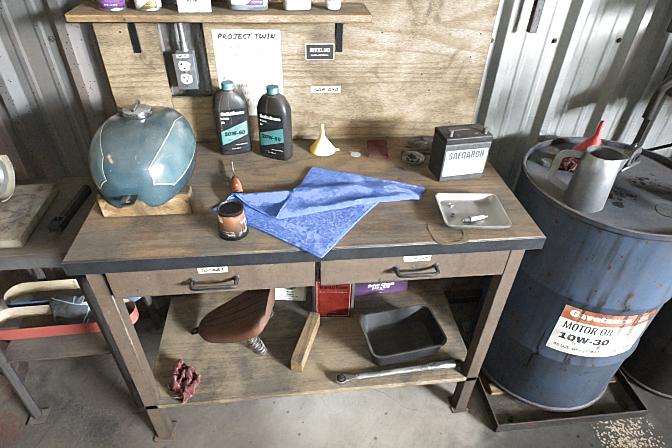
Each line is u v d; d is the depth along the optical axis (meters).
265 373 1.580
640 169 1.480
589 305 1.358
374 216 1.205
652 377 1.776
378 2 1.306
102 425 1.637
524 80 1.570
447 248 1.140
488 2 1.342
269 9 1.200
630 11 1.463
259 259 1.090
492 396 1.772
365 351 1.667
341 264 1.154
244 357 1.631
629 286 1.294
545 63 1.540
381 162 1.440
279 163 1.416
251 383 1.548
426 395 1.772
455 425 1.676
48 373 1.800
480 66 1.462
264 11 1.180
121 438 1.601
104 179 1.037
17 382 1.512
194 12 1.149
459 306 2.147
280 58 1.372
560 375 1.581
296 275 1.159
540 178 1.415
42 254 1.196
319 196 1.246
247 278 1.146
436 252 1.145
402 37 1.376
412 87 1.479
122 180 1.033
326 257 1.111
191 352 1.641
